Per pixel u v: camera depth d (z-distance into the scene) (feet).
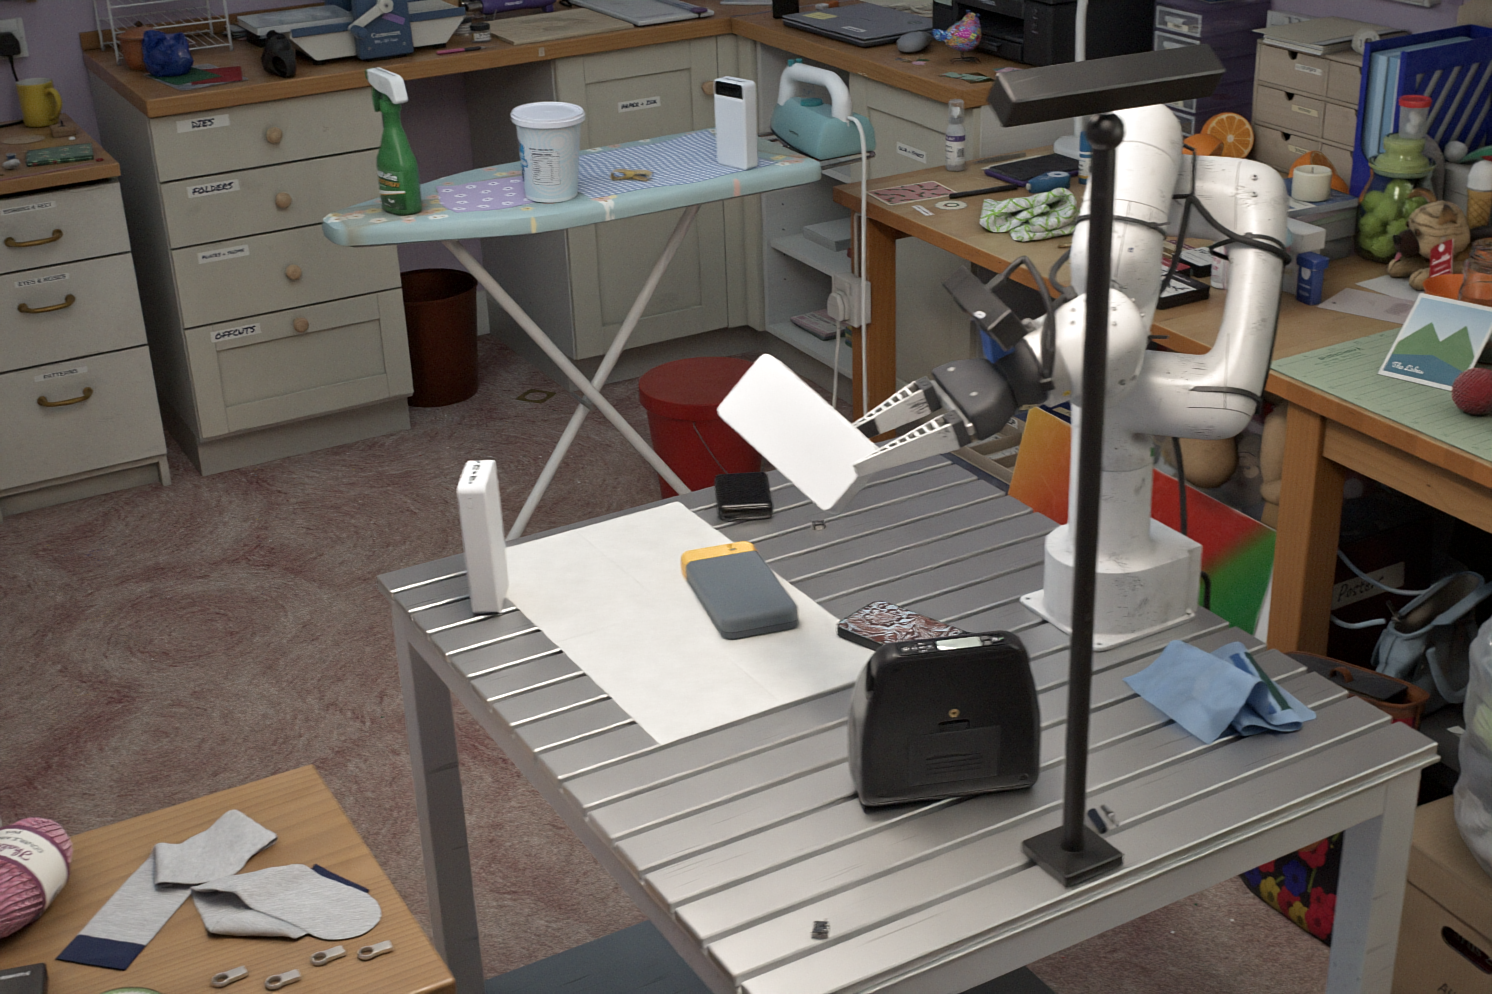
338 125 13.645
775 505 7.256
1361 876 5.792
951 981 4.946
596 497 13.728
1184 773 5.517
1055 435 11.108
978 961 4.971
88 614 12.365
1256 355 5.862
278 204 13.541
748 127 10.610
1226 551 9.954
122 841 6.476
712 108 15.069
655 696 6.009
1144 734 5.712
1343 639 9.845
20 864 5.963
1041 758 5.614
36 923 6.081
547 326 15.684
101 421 13.698
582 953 7.853
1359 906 5.833
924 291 13.477
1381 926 5.847
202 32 14.802
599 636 6.374
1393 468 8.425
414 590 6.724
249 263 13.687
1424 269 9.769
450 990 5.767
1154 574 6.171
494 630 6.439
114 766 10.699
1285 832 5.434
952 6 13.392
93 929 6.030
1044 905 4.992
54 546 13.304
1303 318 9.467
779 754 5.682
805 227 15.394
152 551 13.177
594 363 15.610
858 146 11.046
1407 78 10.128
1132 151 5.767
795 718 5.863
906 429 14.490
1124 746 5.657
